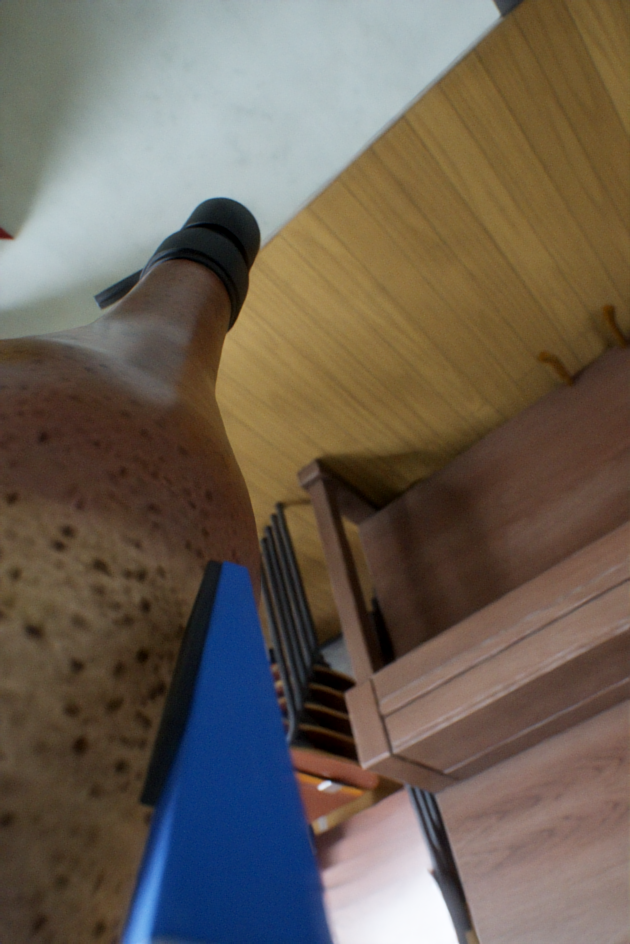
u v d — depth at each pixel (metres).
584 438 1.579
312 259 1.402
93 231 0.542
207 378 0.175
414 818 1.661
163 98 0.487
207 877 0.051
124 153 0.507
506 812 1.316
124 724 0.089
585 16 1.186
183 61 0.474
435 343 1.603
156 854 0.057
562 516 1.525
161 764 0.071
